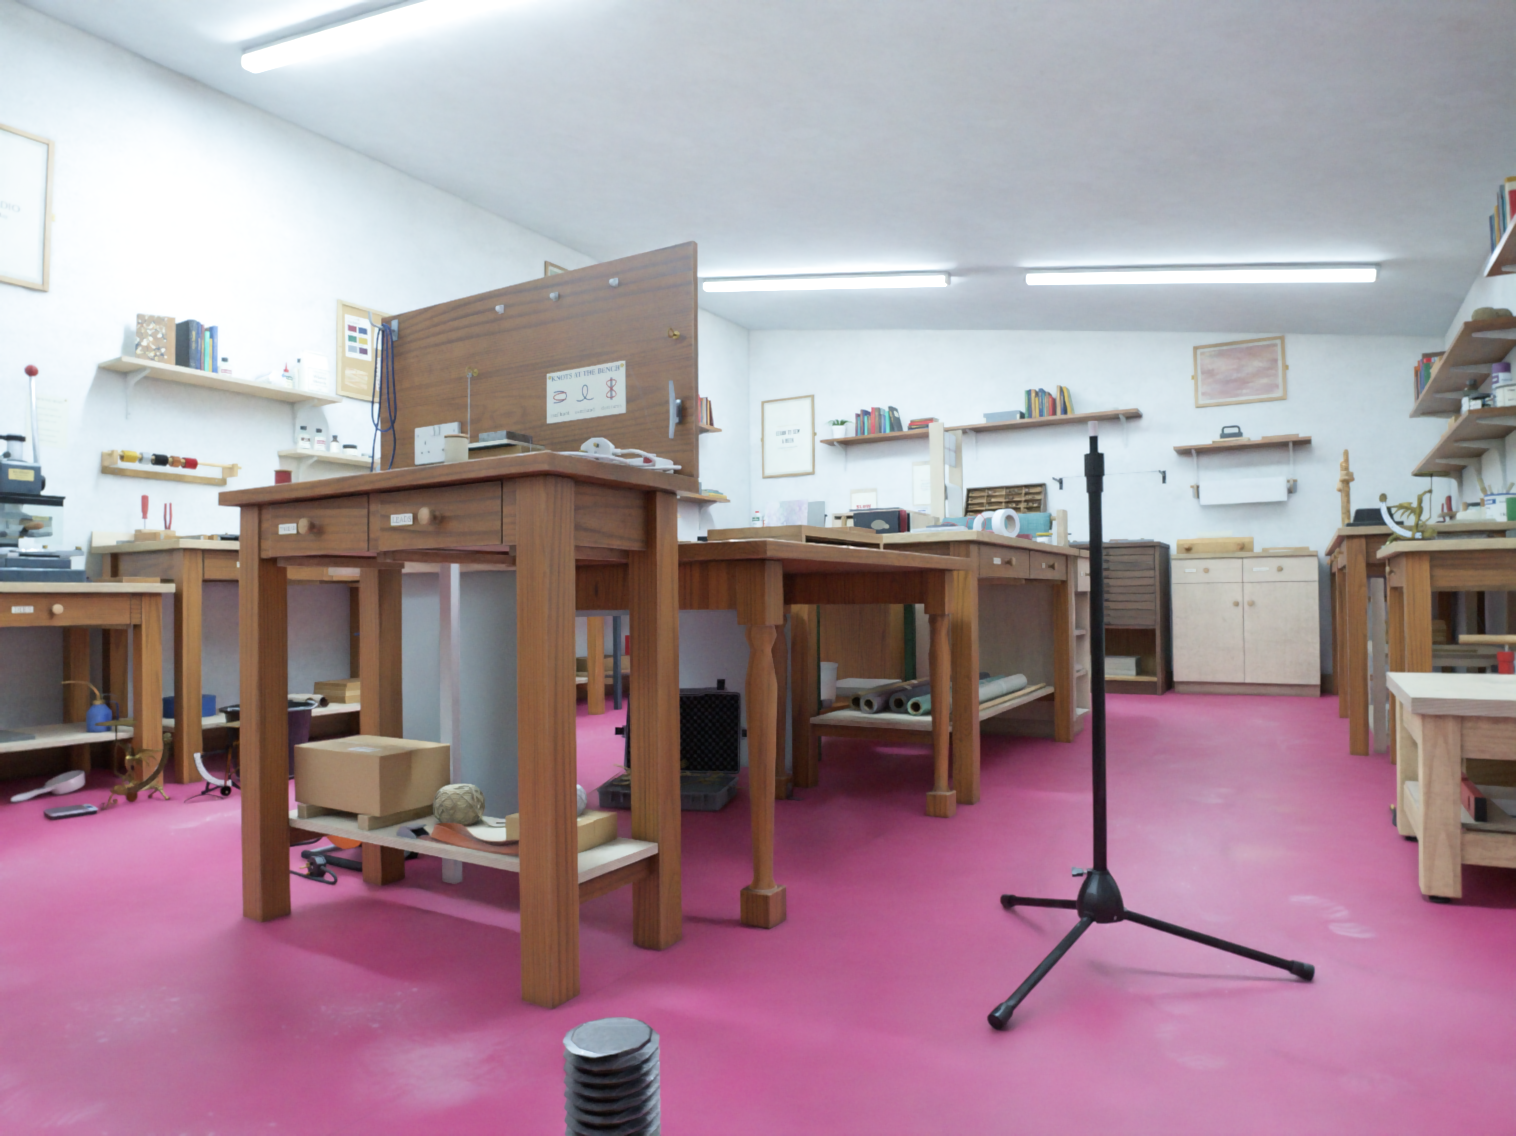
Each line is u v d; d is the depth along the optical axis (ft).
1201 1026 4.528
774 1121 3.775
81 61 11.883
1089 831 8.399
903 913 6.301
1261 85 10.021
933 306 21.534
